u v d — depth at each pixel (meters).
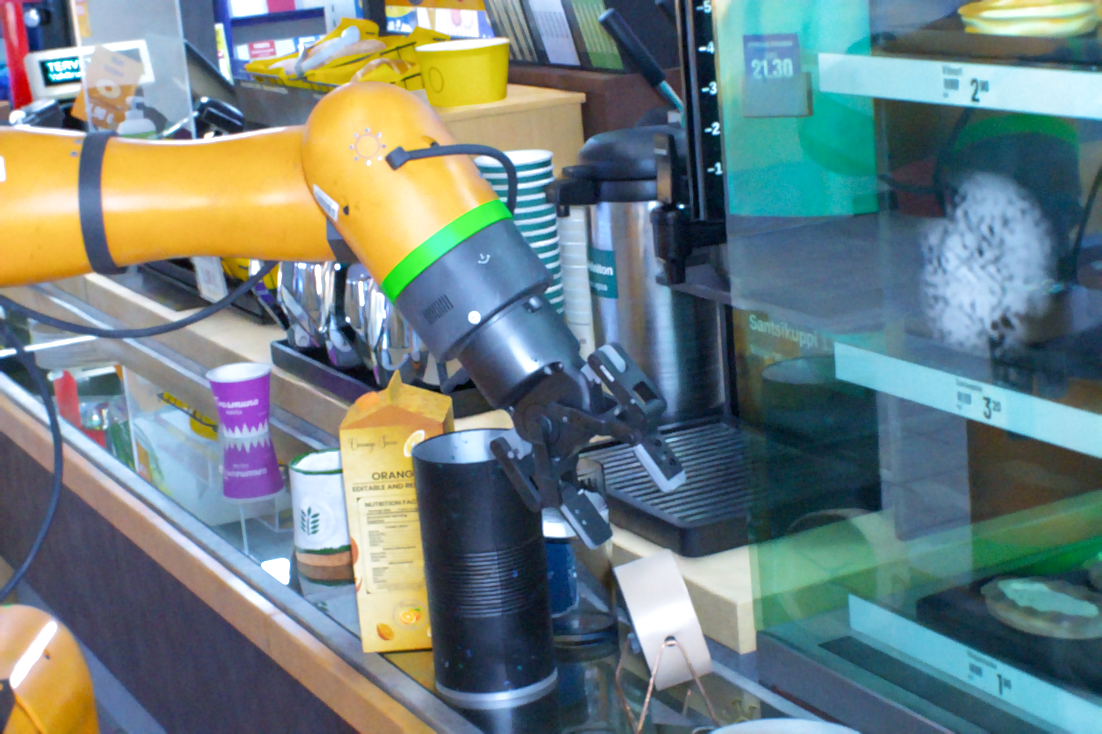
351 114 1.435
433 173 1.435
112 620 3.770
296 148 1.576
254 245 1.591
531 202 2.366
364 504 1.802
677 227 1.898
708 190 1.910
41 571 4.248
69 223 1.577
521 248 1.448
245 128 4.299
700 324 2.156
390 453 1.791
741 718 1.554
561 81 2.554
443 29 5.626
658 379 2.160
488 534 1.672
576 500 1.486
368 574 1.816
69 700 1.673
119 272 1.621
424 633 1.826
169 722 3.535
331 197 1.451
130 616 3.643
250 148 1.583
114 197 1.577
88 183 1.573
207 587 2.124
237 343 2.819
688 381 2.163
